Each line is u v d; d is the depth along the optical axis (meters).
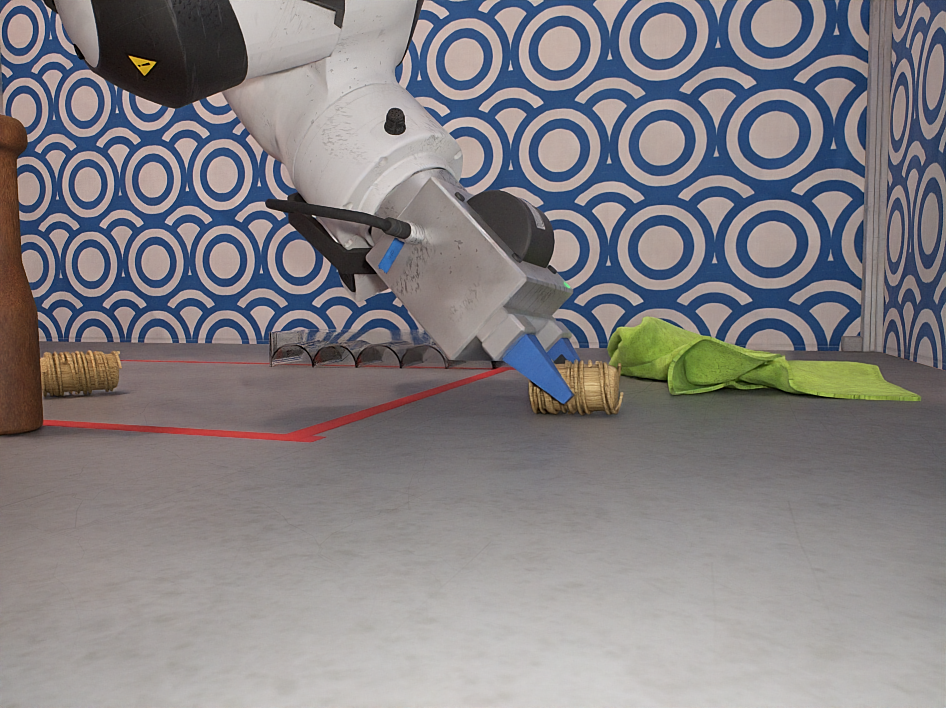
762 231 0.873
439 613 0.133
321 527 0.185
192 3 0.305
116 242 1.170
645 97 0.905
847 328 0.852
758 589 0.144
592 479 0.235
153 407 0.410
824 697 0.104
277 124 0.415
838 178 0.845
